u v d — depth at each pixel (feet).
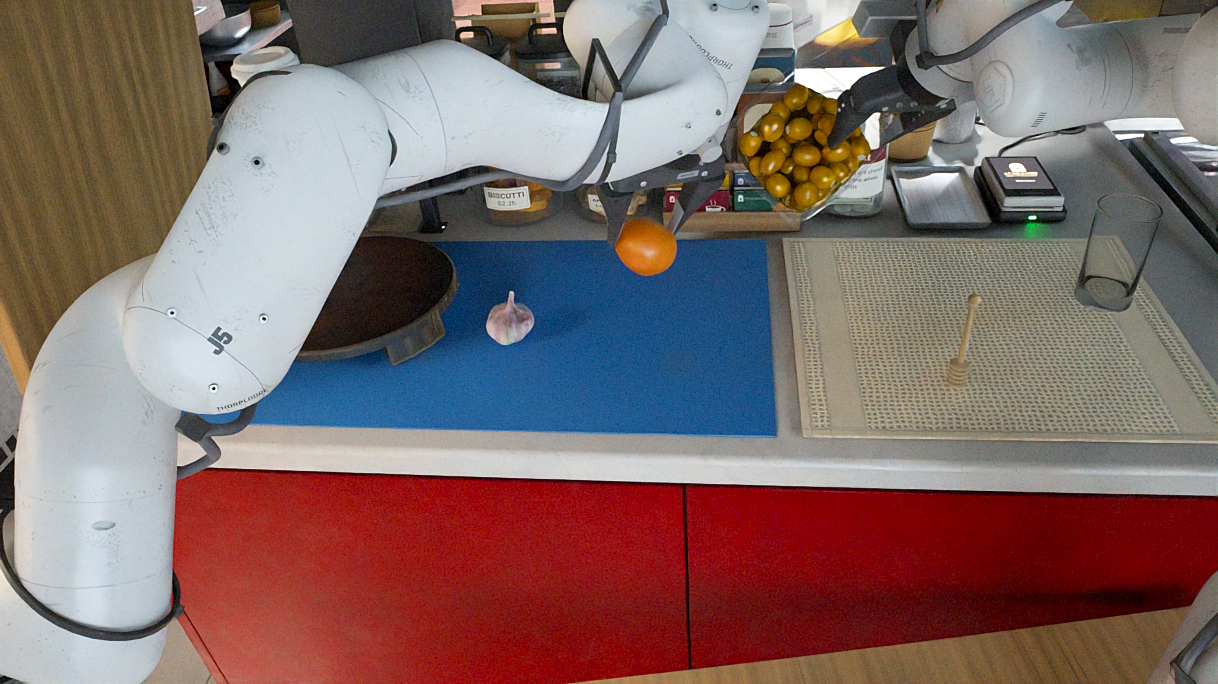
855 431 2.829
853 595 3.149
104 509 1.544
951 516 2.854
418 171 1.794
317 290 1.494
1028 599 3.059
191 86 3.691
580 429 2.941
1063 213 3.801
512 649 3.599
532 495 3.018
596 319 3.464
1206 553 2.829
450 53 1.776
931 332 3.229
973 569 2.996
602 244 3.945
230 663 3.936
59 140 2.922
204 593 3.618
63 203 2.993
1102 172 4.186
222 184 1.396
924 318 3.303
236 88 12.870
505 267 3.842
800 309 3.411
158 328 1.369
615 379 3.146
